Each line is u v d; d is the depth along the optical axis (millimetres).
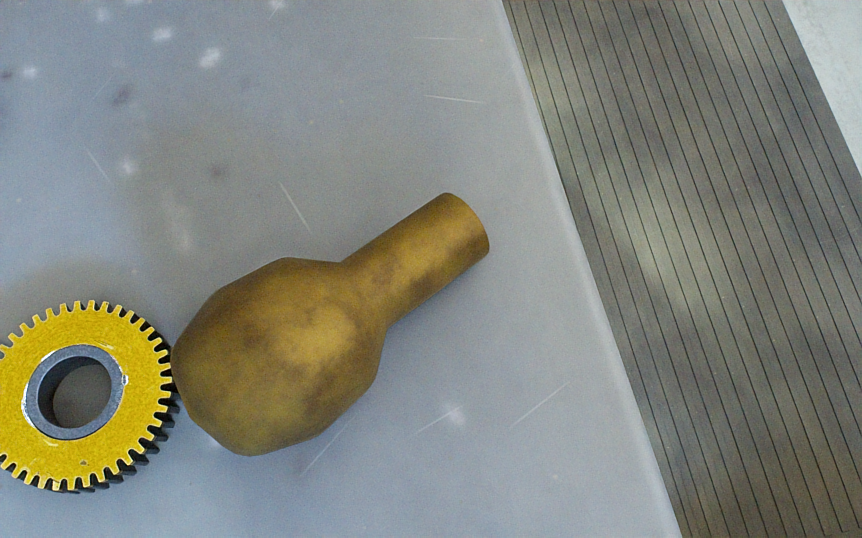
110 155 216
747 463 1051
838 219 1167
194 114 219
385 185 210
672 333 1116
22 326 191
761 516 1028
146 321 192
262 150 215
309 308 162
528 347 194
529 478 183
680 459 1057
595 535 179
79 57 227
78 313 192
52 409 192
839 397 1078
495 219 206
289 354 158
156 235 207
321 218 208
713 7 1300
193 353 160
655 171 1203
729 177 1194
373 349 171
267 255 204
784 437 1062
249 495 184
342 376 164
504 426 187
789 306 1124
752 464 1052
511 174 210
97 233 208
